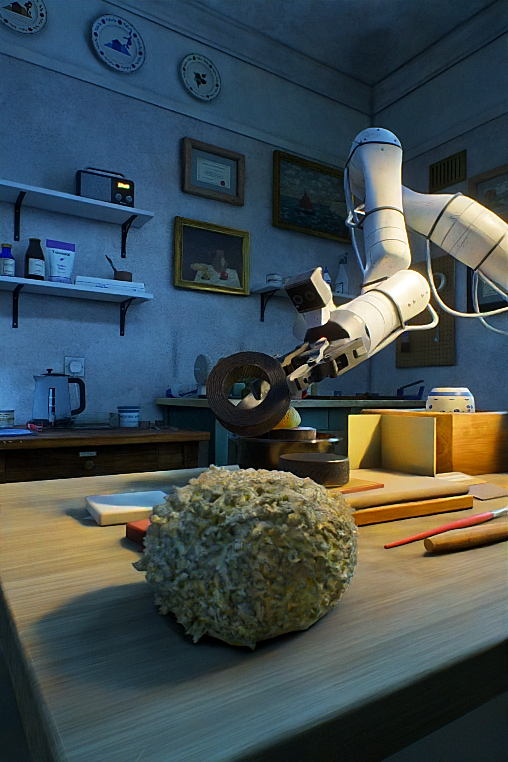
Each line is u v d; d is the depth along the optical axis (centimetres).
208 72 269.8
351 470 65.7
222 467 32.4
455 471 77.3
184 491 30.2
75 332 231.6
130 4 245.5
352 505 48.0
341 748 20.3
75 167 232.5
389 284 72.1
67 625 27.3
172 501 30.0
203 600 25.0
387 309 68.8
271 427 52.8
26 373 220.1
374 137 88.4
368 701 21.2
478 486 66.2
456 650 25.1
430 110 297.6
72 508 54.7
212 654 24.5
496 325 259.8
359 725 20.8
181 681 22.2
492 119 263.7
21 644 25.4
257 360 54.8
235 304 278.5
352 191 94.8
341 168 322.7
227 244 274.1
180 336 260.2
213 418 204.9
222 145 275.1
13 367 217.4
